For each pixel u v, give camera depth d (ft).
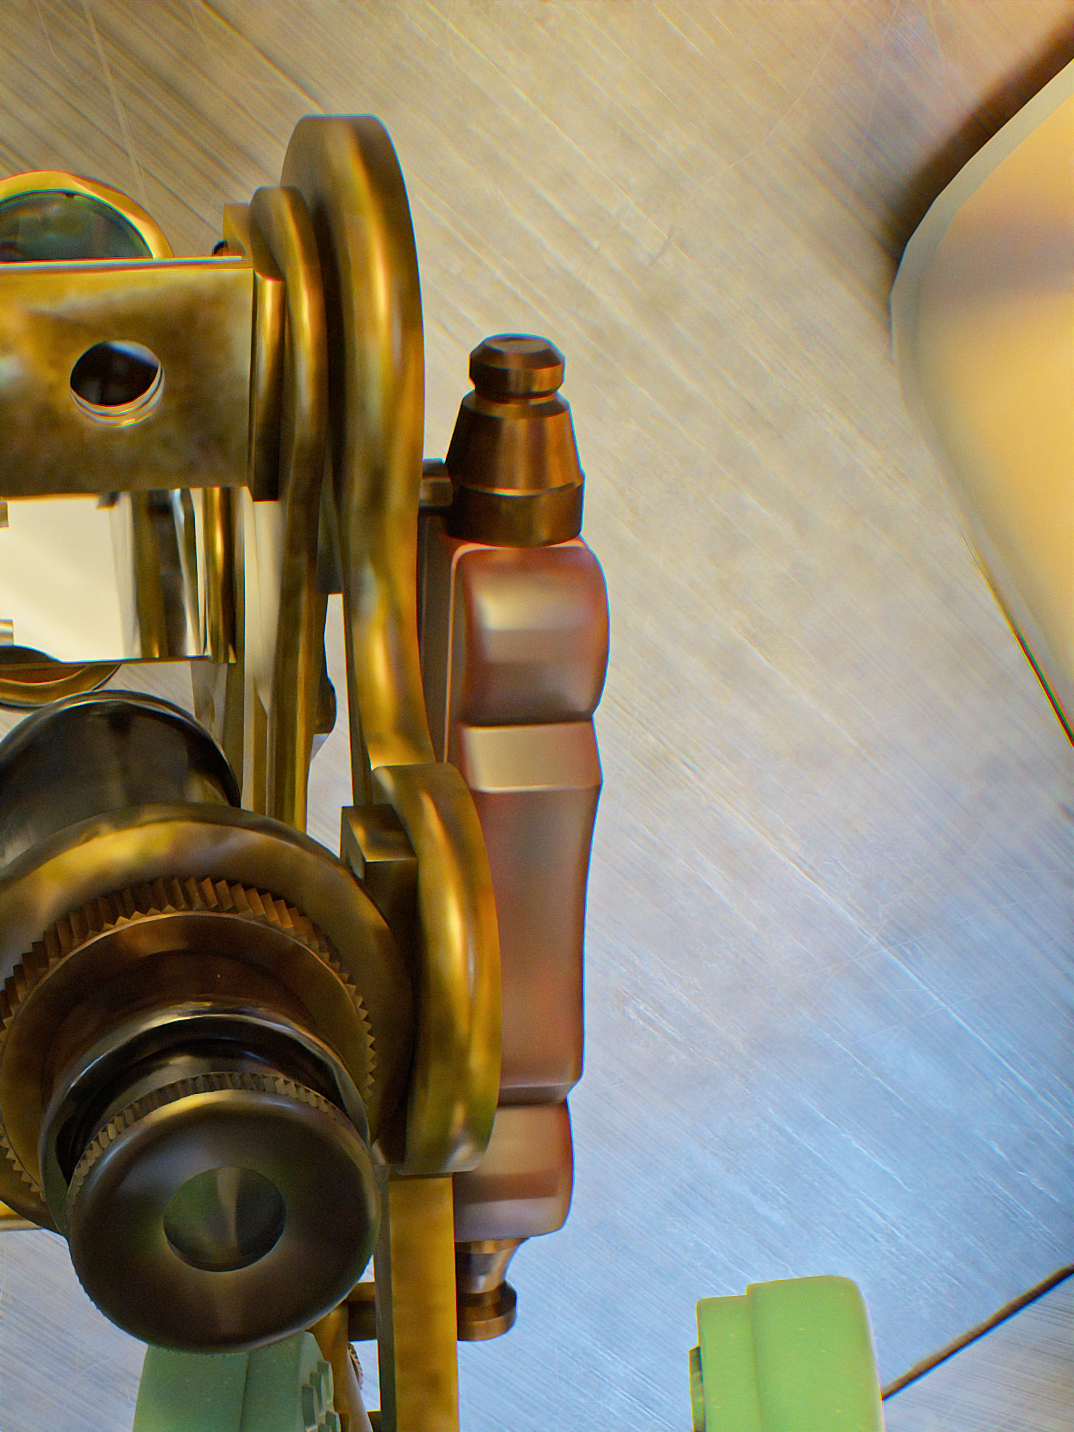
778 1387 0.628
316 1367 0.693
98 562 0.809
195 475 0.670
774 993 1.018
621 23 0.792
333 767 0.945
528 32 0.792
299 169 0.669
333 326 0.644
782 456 0.884
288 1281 0.555
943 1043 1.039
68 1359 1.105
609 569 0.906
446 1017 0.595
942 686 0.942
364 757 0.645
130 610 0.812
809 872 0.986
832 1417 0.619
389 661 0.648
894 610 0.922
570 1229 1.082
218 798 0.662
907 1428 1.137
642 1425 1.153
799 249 0.839
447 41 0.792
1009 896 0.999
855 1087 1.049
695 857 0.979
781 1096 1.049
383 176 0.628
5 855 0.661
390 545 0.643
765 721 0.946
